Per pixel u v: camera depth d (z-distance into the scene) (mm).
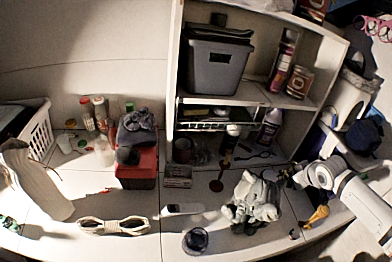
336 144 518
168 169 664
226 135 704
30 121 503
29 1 386
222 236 512
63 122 774
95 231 431
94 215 508
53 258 356
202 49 424
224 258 454
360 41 527
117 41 586
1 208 403
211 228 533
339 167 312
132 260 420
